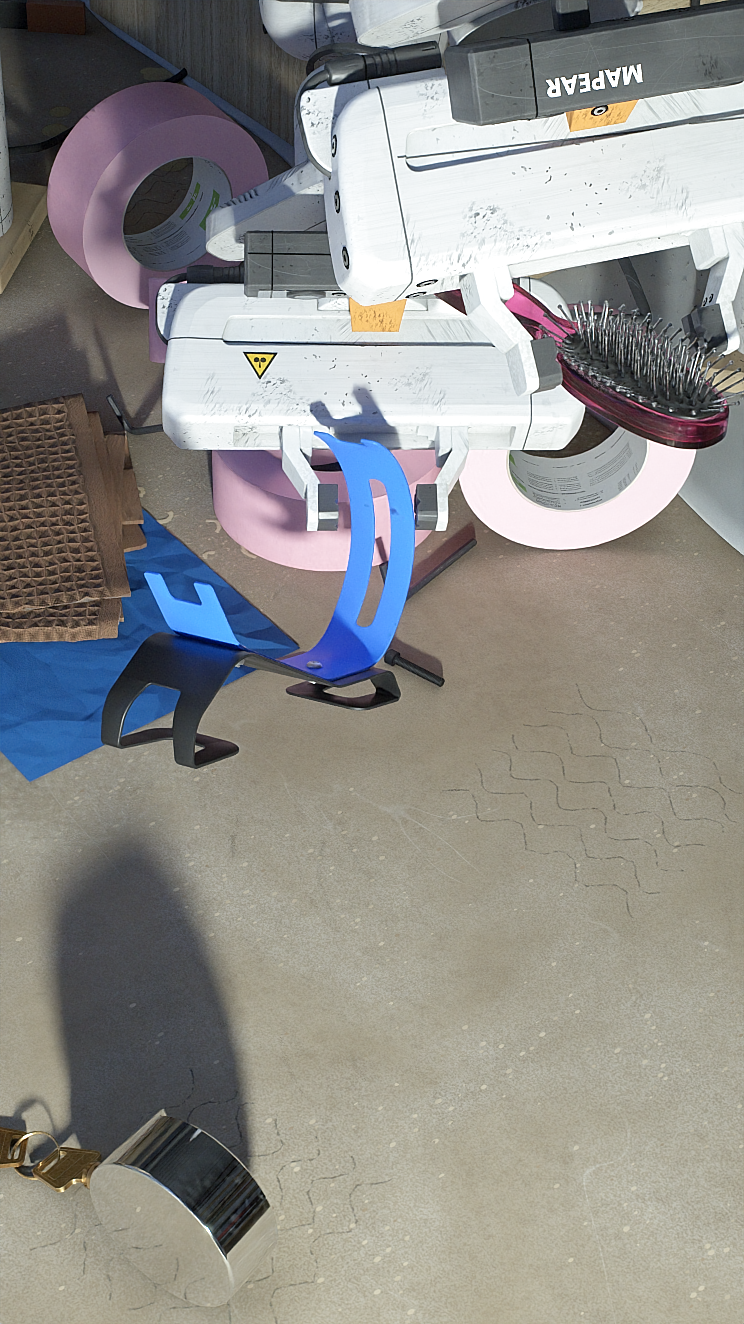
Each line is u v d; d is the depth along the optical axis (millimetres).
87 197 1340
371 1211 929
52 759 1118
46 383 1359
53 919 1041
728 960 1037
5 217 1442
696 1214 933
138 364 1378
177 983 1015
